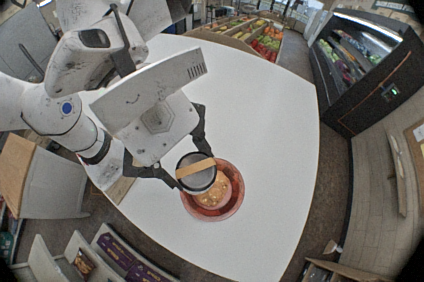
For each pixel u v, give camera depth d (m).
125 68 0.062
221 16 3.764
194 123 0.163
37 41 0.561
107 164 0.338
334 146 1.510
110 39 0.074
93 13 0.064
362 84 0.865
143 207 0.361
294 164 0.455
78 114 0.170
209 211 0.356
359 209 0.775
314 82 2.360
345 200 1.064
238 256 0.291
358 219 0.708
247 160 0.462
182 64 0.081
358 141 1.280
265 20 1.721
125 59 0.060
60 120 0.127
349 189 1.116
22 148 0.384
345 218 0.918
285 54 2.939
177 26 2.448
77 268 0.304
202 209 0.360
